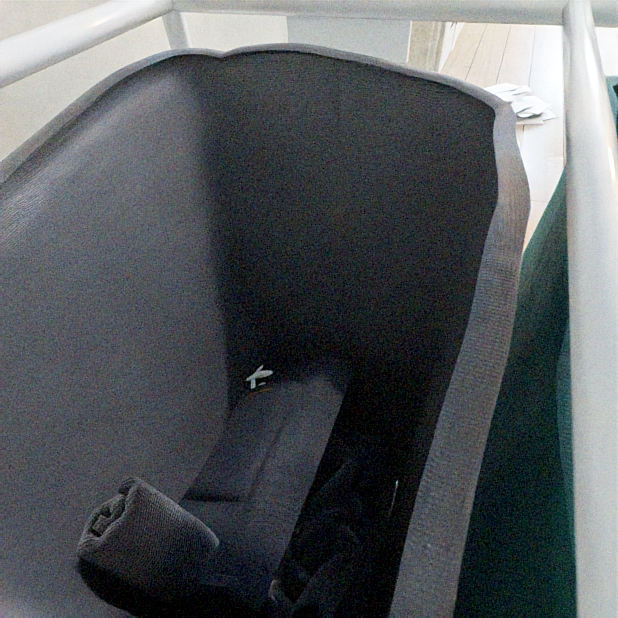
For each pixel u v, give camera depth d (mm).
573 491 82
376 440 514
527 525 112
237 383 494
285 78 259
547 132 1486
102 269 256
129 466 328
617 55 1965
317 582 343
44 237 213
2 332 208
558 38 2179
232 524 322
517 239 113
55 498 268
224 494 360
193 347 378
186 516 302
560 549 91
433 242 307
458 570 72
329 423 376
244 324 458
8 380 217
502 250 110
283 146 293
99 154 230
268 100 274
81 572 291
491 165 222
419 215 295
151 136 260
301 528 409
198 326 375
